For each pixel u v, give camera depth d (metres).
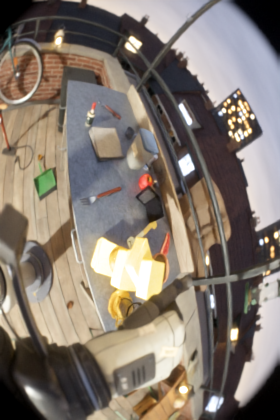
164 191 0.667
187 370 0.583
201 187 1.230
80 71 0.929
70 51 0.758
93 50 0.981
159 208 0.514
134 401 0.748
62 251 1.021
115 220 0.478
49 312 0.761
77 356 0.053
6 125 0.746
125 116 0.702
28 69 0.580
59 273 0.944
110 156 0.525
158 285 0.351
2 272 0.223
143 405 0.694
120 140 0.612
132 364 0.059
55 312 0.814
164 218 0.653
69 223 1.134
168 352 0.073
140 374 0.058
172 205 0.634
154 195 0.515
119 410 0.586
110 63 1.068
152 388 0.961
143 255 0.320
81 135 0.478
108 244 0.373
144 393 0.871
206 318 2.154
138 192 0.588
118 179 0.538
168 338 0.078
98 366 0.052
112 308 0.368
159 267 0.351
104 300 0.367
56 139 1.227
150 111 2.891
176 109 0.688
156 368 0.065
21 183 0.869
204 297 2.249
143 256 0.320
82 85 0.560
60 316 0.814
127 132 0.625
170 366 0.070
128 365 0.058
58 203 1.130
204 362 1.758
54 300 0.833
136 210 0.553
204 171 0.619
